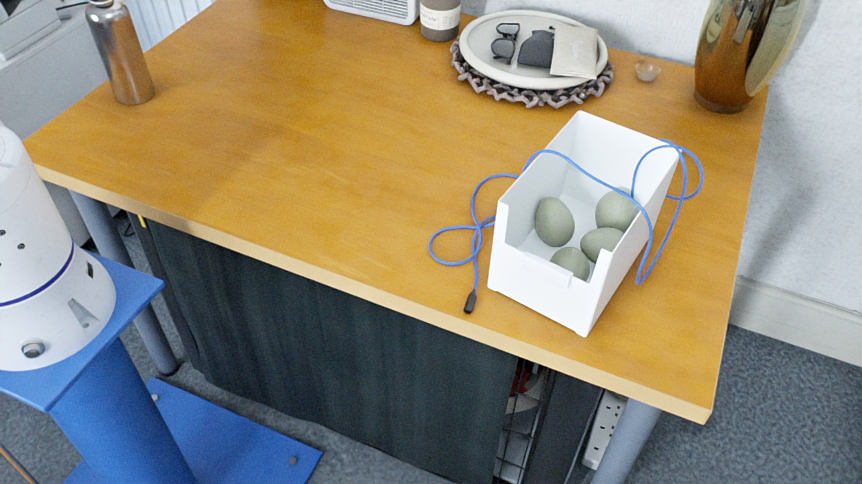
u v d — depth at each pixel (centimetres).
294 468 155.4
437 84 134.7
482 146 121.6
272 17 151.6
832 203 152.2
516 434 156.5
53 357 91.9
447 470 149.7
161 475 129.0
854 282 163.6
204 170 116.1
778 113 143.5
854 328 170.6
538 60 131.7
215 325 145.3
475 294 97.3
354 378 136.7
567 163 107.5
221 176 115.1
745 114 129.4
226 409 165.5
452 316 95.7
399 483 154.6
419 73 137.3
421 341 117.8
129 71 123.5
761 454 160.8
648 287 99.9
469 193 113.1
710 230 108.1
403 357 123.5
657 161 98.1
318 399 150.7
